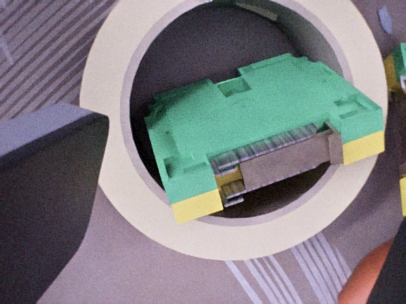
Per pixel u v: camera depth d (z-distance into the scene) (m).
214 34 0.186
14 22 0.174
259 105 0.156
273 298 0.215
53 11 0.175
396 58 0.187
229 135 0.145
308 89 0.157
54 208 0.052
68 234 0.061
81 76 0.182
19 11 0.173
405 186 0.176
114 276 0.201
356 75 0.158
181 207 0.137
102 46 0.144
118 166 0.153
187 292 0.208
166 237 0.161
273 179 0.142
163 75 0.187
